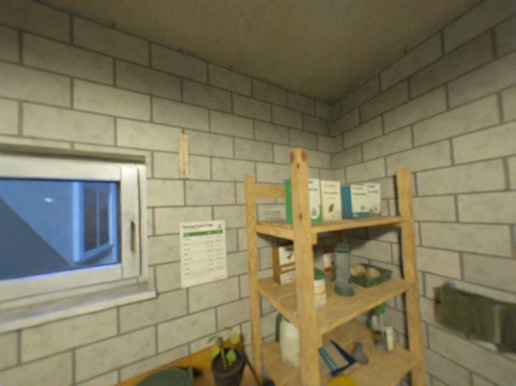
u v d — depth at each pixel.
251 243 0.845
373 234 1.003
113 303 0.606
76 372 0.575
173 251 0.727
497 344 0.621
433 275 0.771
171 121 0.750
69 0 0.598
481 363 0.655
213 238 0.805
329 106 1.234
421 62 0.791
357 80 1.038
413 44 0.815
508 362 0.601
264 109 0.976
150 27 0.695
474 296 0.622
